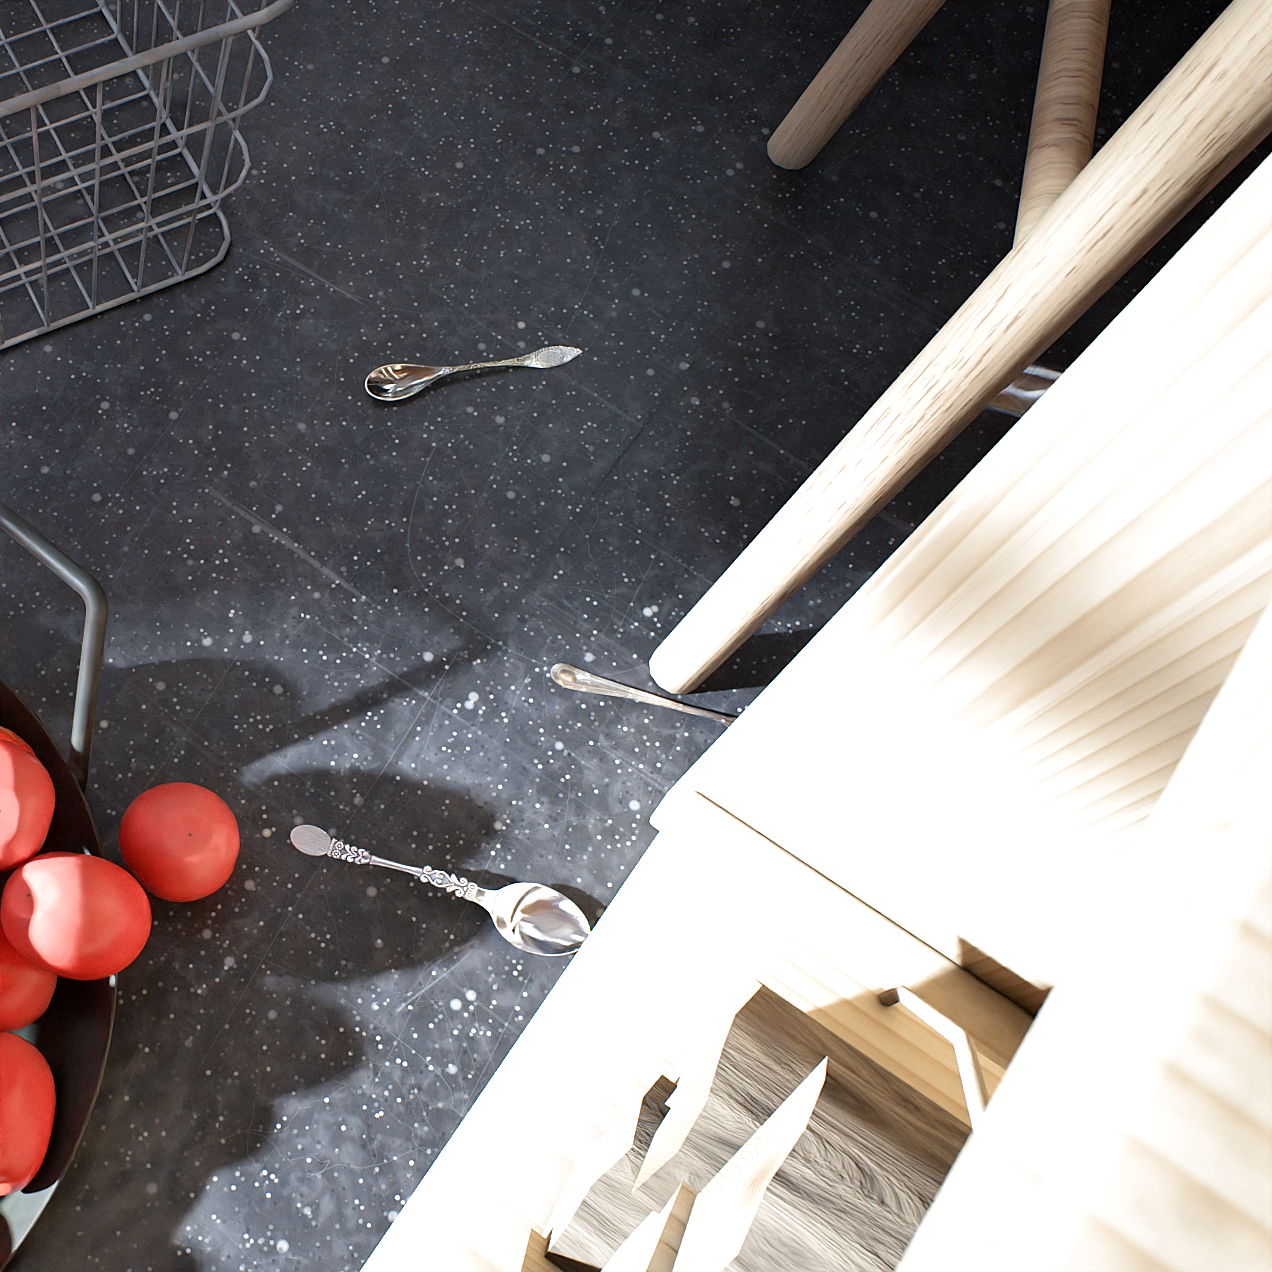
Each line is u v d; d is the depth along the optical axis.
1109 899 0.132
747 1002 0.495
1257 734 0.126
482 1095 0.610
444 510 0.777
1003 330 0.488
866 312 0.823
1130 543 0.377
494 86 0.879
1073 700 0.440
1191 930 0.115
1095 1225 0.105
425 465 0.787
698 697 0.740
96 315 0.820
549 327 0.819
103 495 0.780
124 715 0.736
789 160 0.851
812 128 0.820
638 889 0.634
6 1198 0.647
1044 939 0.562
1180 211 0.434
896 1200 0.391
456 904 0.702
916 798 0.540
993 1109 0.126
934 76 0.883
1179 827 0.129
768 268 0.833
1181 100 0.409
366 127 0.868
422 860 0.710
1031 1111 0.119
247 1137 0.663
